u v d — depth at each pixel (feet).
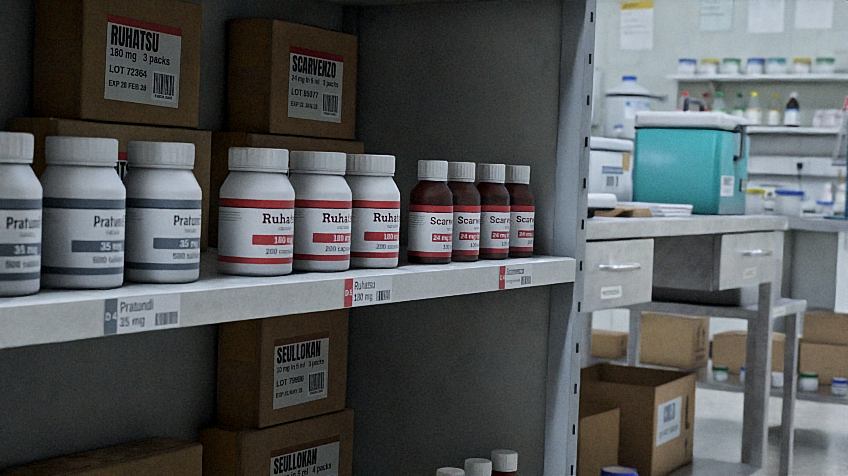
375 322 5.954
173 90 4.667
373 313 5.958
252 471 5.179
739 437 17.253
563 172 5.455
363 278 4.074
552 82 5.515
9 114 4.360
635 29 27.735
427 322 5.824
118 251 3.310
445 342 5.782
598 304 8.576
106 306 3.134
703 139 11.280
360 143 5.694
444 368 5.787
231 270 3.870
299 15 5.688
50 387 4.581
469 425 5.732
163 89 4.622
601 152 12.073
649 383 12.518
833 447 16.827
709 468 12.071
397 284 4.250
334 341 5.606
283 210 3.887
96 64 4.343
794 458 16.043
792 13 26.160
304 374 5.437
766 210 24.499
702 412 19.047
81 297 3.092
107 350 4.808
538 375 5.569
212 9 5.200
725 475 11.804
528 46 5.565
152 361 5.016
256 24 5.180
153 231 3.483
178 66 4.682
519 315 5.607
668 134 11.413
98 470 4.456
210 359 5.306
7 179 3.007
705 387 16.728
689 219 9.891
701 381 16.845
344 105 5.576
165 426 5.098
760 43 26.477
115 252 3.298
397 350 5.901
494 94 5.646
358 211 4.333
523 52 5.576
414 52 5.832
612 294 8.763
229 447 5.151
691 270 10.773
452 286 4.557
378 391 5.953
